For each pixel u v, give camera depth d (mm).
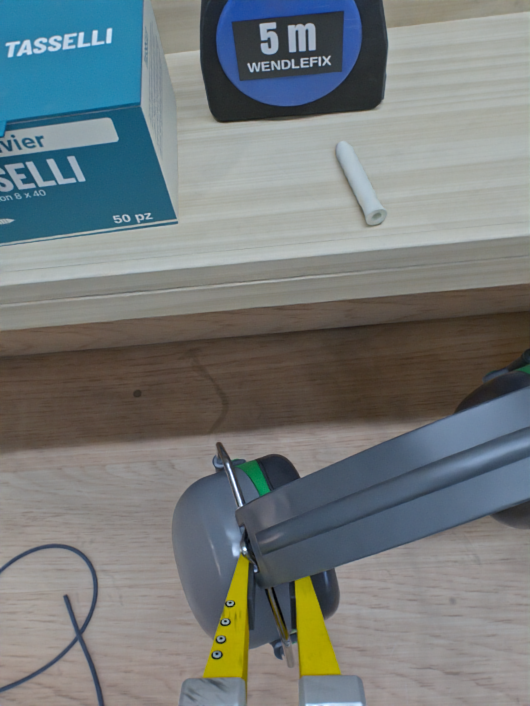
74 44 196
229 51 218
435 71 255
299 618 195
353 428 486
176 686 408
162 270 202
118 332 521
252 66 223
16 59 195
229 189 233
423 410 488
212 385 517
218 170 238
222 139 247
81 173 201
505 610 411
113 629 429
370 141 238
